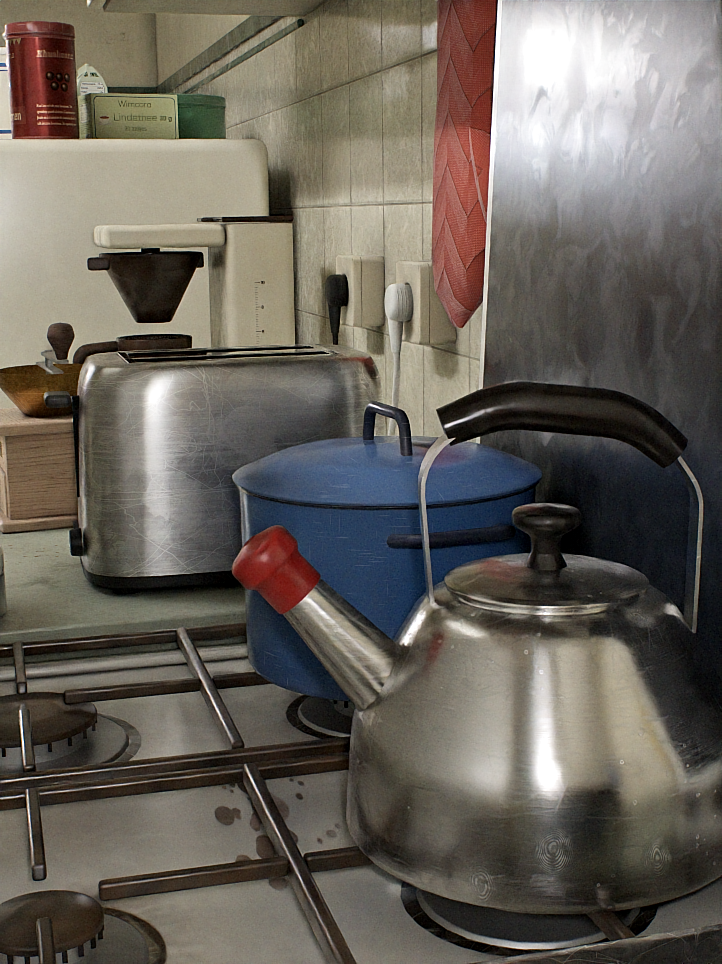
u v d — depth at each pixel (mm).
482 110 1180
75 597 1166
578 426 663
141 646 1104
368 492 859
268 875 672
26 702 931
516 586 656
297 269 2098
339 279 1662
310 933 678
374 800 657
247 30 2356
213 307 1880
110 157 1980
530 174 1005
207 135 2245
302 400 1173
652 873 616
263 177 2043
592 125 903
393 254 1606
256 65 2301
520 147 1023
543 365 986
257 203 2045
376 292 1648
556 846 608
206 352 1272
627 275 857
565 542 952
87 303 2007
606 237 885
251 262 1763
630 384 854
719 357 751
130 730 949
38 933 609
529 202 1008
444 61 1238
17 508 1416
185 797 839
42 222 1972
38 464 1416
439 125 1261
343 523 861
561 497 958
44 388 1411
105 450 1149
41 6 3465
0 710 917
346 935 676
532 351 1005
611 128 876
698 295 772
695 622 686
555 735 613
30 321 1991
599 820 607
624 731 616
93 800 837
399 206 1571
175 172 2007
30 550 1335
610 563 696
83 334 2014
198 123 2231
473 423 660
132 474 1149
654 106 820
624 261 860
